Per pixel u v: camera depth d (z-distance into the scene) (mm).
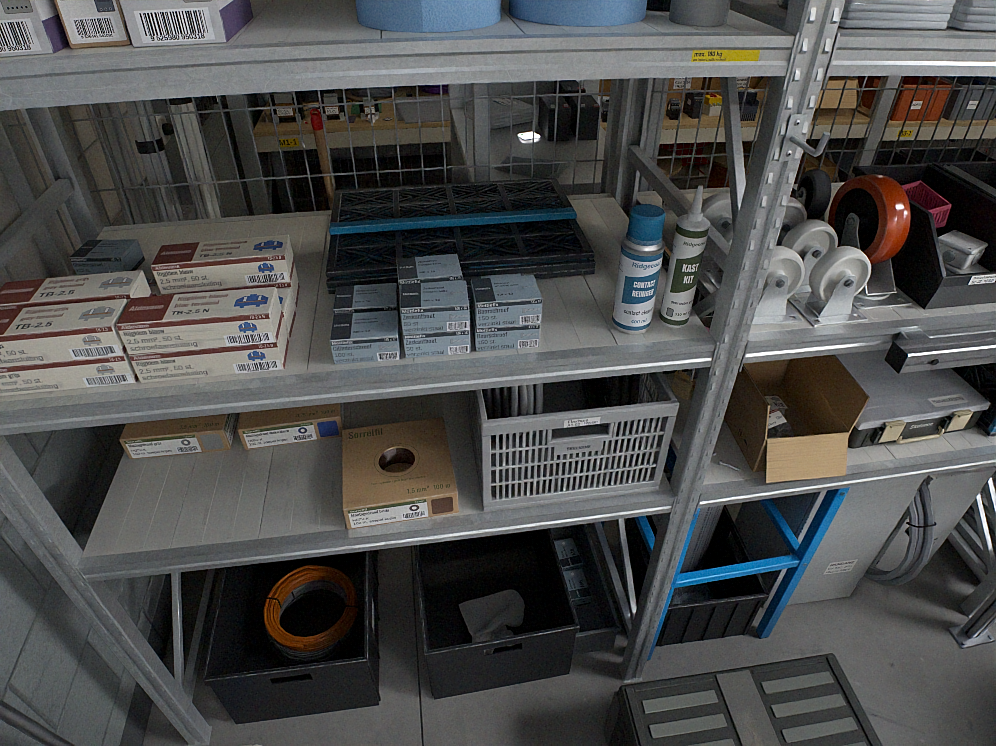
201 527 1164
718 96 3393
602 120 3286
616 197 1424
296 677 1721
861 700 1679
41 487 1283
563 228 1223
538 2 730
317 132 1327
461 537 1202
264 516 1187
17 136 1297
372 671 1570
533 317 950
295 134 3003
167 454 1301
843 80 3450
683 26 745
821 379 1329
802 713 1387
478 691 1705
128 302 920
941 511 1817
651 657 1783
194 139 1568
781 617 1878
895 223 1029
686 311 1015
